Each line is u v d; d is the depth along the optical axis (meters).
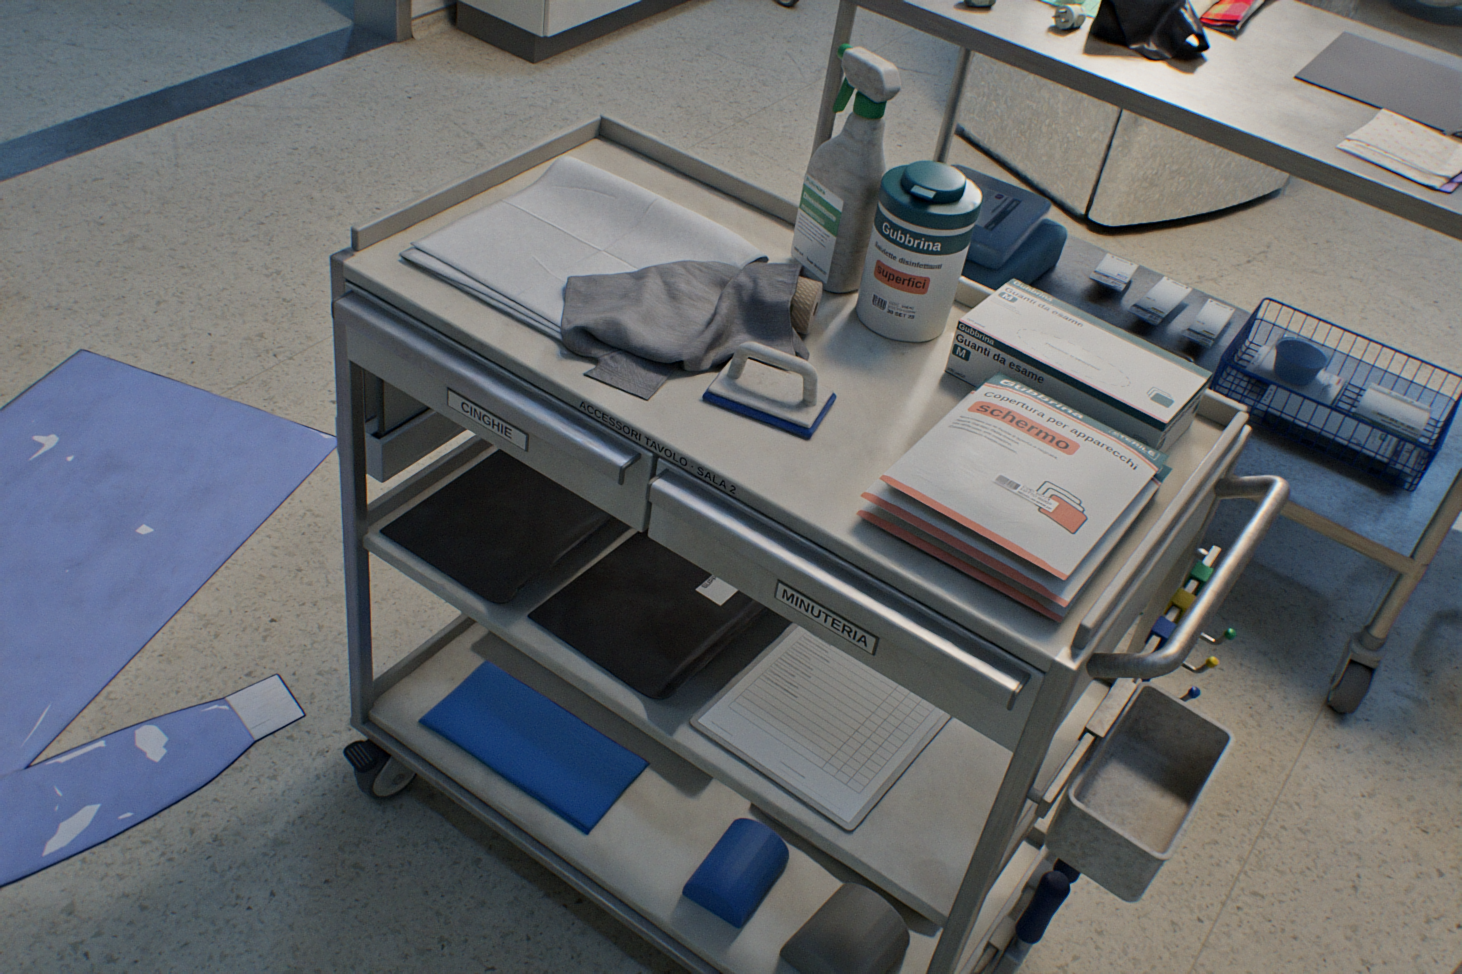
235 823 2.058
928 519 1.303
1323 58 2.434
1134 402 1.436
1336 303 3.665
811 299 1.531
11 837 1.986
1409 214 2.086
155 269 3.084
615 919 2.021
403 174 3.535
